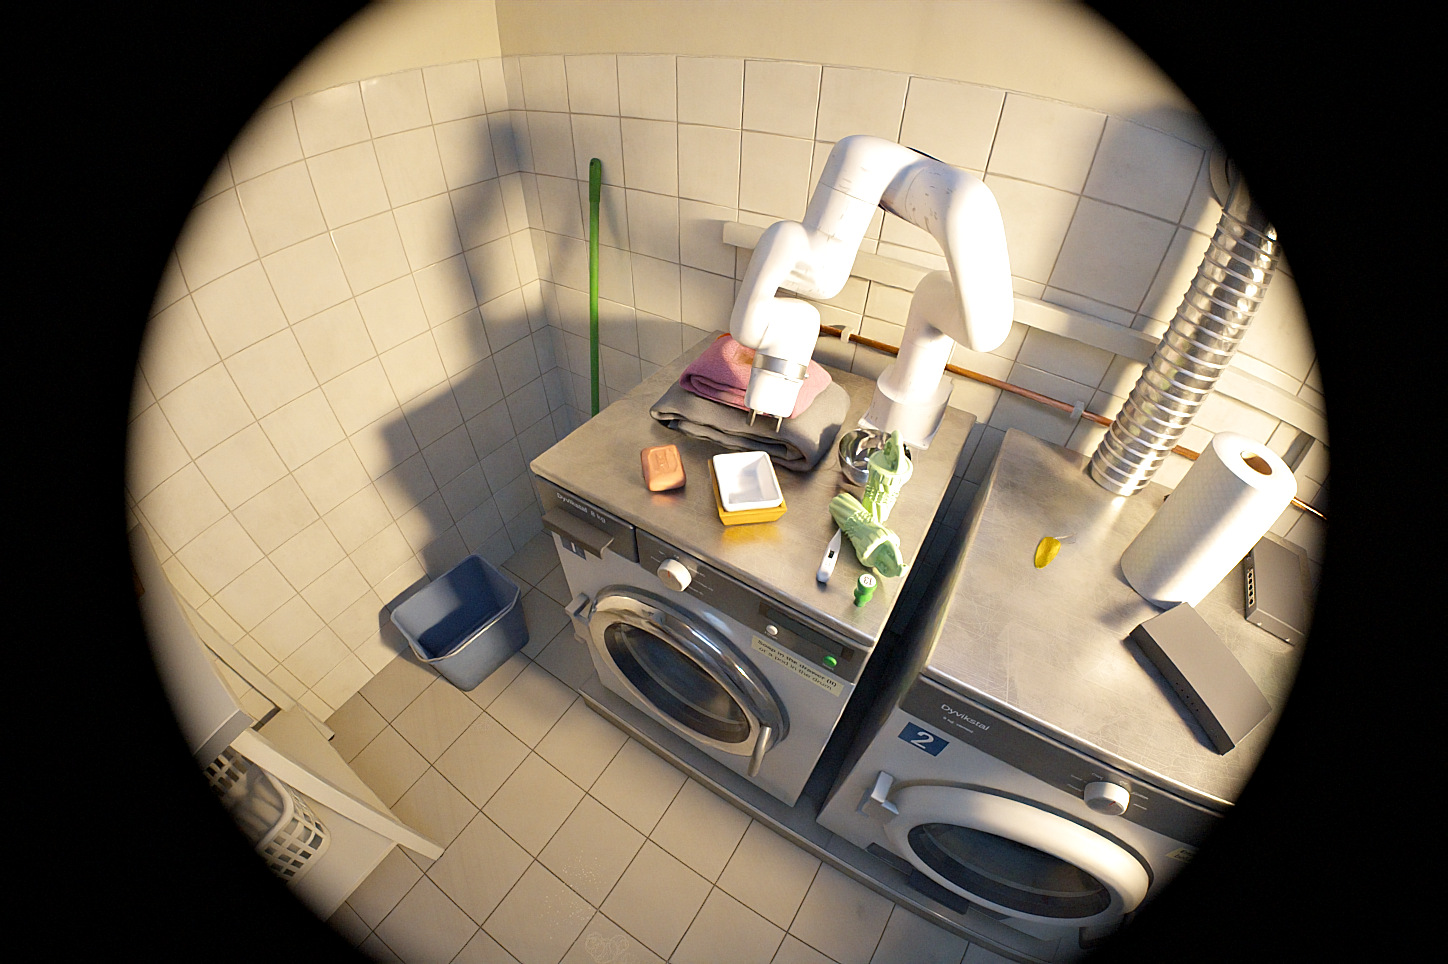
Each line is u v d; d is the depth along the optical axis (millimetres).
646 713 1360
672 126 1017
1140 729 542
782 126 909
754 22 823
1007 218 808
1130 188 685
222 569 1021
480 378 1478
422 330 1260
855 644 653
